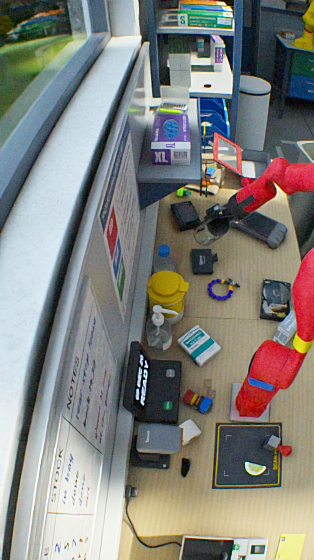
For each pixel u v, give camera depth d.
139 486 0.909
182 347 1.142
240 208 1.042
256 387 0.825
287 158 3.066
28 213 0.597
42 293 0.499
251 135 2.891
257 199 0.983
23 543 0.341
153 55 1.382
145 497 0.889
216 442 0.966
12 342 0.457
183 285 1.095
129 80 0.989
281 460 0.910
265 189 0.946
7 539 0.368
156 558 0.778
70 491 0.515
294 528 0.784
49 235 0.562
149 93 1.373
